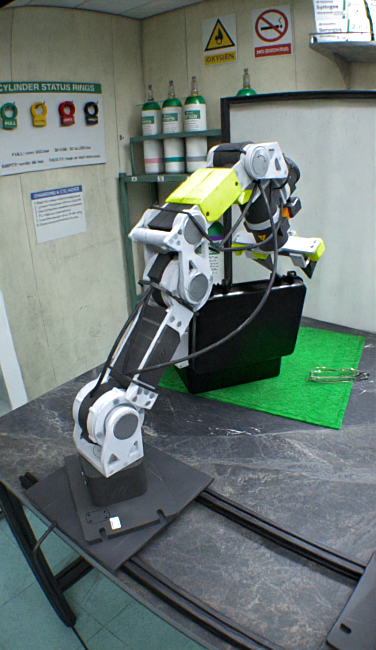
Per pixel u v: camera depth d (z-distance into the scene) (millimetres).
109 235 2188
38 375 2028
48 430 743
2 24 1329
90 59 1764
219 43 1714
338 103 909
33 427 751
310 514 545
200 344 721
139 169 2234
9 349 1243
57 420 772
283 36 1524
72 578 987
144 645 982
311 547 471
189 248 493
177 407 805
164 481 586
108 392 501
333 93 888
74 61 1699
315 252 627
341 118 921
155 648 974
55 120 1721
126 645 981
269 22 1528
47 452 685
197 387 827
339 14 1143
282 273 1200
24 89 1545
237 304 696
